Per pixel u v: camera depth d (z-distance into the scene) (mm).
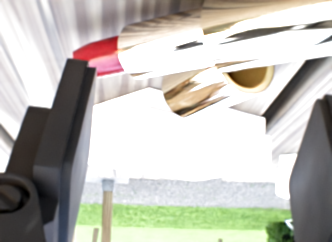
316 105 148
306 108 298
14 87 277
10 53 234
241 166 304
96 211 8322
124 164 307
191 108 221
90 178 5559
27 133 134
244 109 303
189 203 7254
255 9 162
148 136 263
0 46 227
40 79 265
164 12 194
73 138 124
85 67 142
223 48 168
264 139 310
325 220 128
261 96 280
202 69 204
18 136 133
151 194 6493
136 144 267
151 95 271
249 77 215
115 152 279
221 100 207
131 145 270
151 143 264
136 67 188
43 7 192
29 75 260
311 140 148
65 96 133
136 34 186
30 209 109
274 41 161
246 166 304
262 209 7587
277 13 158
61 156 118
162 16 186
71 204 126
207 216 8539
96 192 6523
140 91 275
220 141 290
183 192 6323
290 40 159
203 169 315
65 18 201
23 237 104
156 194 6532
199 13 176
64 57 237
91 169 486
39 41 221
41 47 227
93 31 211
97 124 294
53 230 117
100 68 198
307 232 140
